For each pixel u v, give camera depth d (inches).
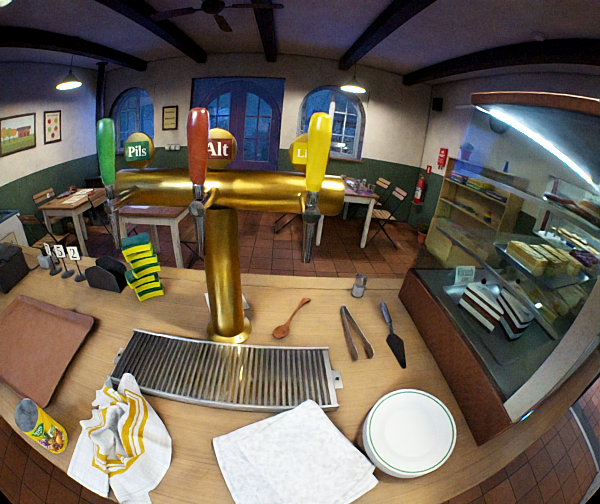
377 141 145.74
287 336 22.68
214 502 7.65
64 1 18.69
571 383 11.51
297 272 98.34
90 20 38.41
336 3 55.36
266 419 13.95
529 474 15.24
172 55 107.89
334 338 22.90
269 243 119.93
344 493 8.54
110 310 21.21
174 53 104.90
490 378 12.50
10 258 17.26
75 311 19.24
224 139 14.25
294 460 10.76
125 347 16.98
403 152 149.39
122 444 8.68
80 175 110.66
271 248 115.30
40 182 75.60
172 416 12.99
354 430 13.82
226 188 15.03
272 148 154.47
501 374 12.43
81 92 90.10
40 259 23.17
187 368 16.56
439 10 42.78
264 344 21.41
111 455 7.83
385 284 32.55
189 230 84.51
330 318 25.62
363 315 26.37
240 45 103.81
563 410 9.06
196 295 26.58
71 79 52.81
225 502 7.83
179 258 75.28
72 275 24.59
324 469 10.20
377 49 92.65
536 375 8.15
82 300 21.14
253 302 26.88
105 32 53.18
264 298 27.77
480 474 7.87
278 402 15.38
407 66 106.59
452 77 100.03
